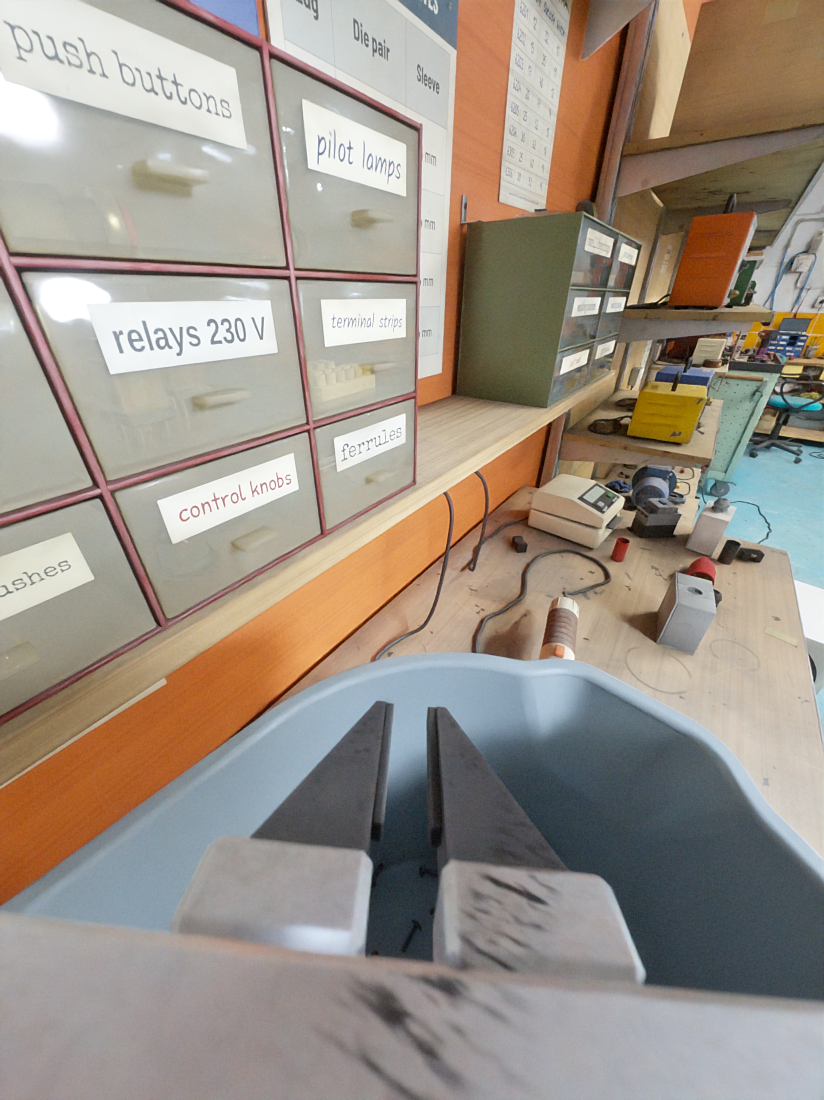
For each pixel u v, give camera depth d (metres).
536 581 0.746
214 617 0.208
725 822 0.187
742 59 0.716
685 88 0.769
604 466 2.167
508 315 0.557
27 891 0.152
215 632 0.211
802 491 3.153
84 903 0.163
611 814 0.245
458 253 0.564
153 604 0.186
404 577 0.741
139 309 0.146
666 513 0.845
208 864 0.052
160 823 0.178
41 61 0.109
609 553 0.826
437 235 0.507
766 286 4.123
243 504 0.209
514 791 0.293
